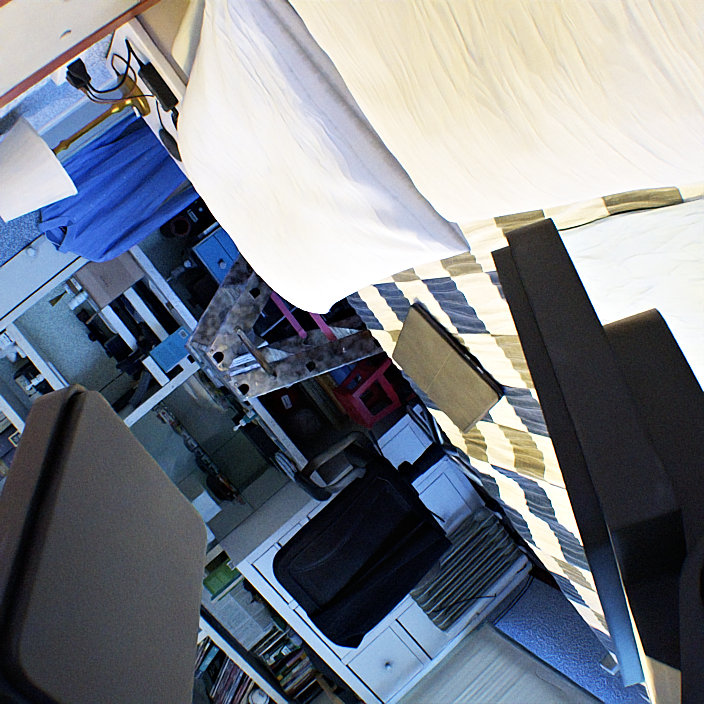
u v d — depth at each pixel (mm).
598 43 405
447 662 4000
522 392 1215
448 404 1491
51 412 86
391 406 3838
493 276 1033
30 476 79
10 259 3296
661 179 472
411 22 564
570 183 537
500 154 556
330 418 4118
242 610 4311
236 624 4025
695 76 372
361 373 3993
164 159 3347
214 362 2537
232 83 971
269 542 3686
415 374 1528
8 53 1118
